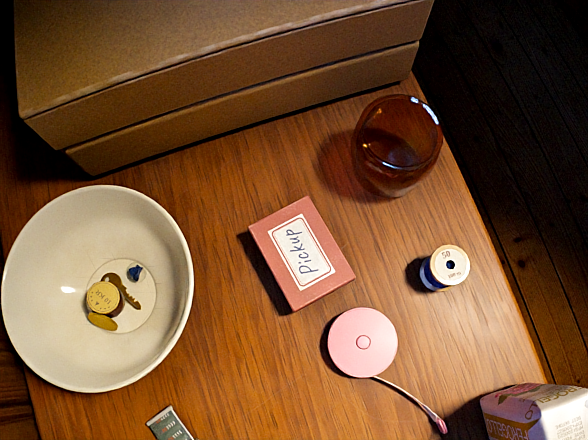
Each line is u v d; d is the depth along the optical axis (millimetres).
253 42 288
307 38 301
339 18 293
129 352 329
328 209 376
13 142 395
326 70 345
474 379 339
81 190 317
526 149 1198
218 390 338
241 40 282
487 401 317
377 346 334
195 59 284
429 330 350
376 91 406
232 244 369
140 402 335
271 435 329
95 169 363
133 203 327
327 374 341
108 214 344
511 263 1113
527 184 1170
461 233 371
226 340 348
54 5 292
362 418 332
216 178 384
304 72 341
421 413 333
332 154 389
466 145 1200
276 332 350
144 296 351
